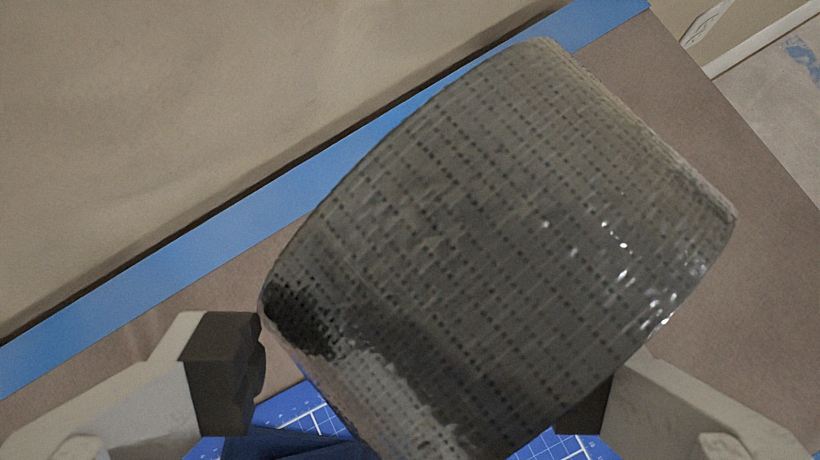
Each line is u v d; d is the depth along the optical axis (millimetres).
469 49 422
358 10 302
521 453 326
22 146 252
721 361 329
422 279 78
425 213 78
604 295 73
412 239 78
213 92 296
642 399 82
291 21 279
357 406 90
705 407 73
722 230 82
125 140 290
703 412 73
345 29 311
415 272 78
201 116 309
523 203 77
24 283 362
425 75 420
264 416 345
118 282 377
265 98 328
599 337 72
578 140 82
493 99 82
